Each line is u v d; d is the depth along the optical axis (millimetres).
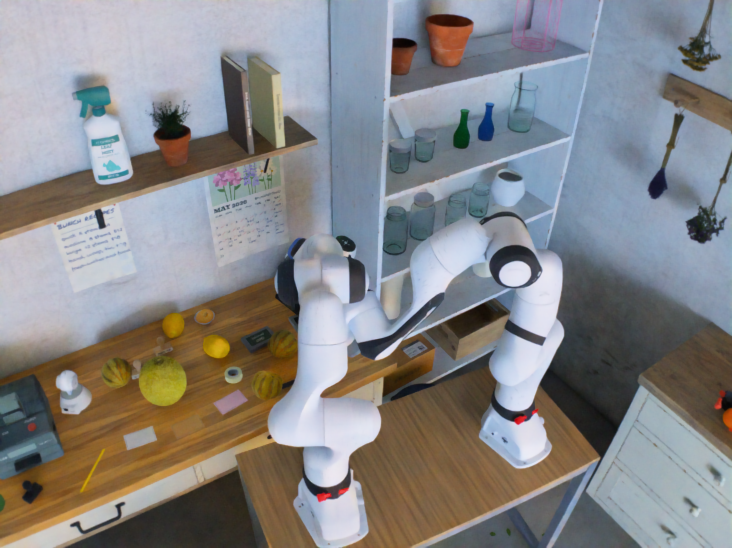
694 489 1823
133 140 1701
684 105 1877
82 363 1934
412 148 2191
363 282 1395
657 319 2294
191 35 1625
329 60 1915
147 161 1700
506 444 1690
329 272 1386
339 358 1327
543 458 1677
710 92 1780
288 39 1795
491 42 2133
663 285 2219
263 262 2235
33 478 1584
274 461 1668
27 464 1551
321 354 1310
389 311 2470
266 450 1697
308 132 1844
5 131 1479
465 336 2751
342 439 1334
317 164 2123
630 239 2290
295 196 2147
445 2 2030
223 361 1961
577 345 2747
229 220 2035
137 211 1834
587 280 2563
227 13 1646
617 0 1971
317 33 1837
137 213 1838
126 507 1683
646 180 2136
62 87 1505
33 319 1824
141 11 1512
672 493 1916
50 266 1764
